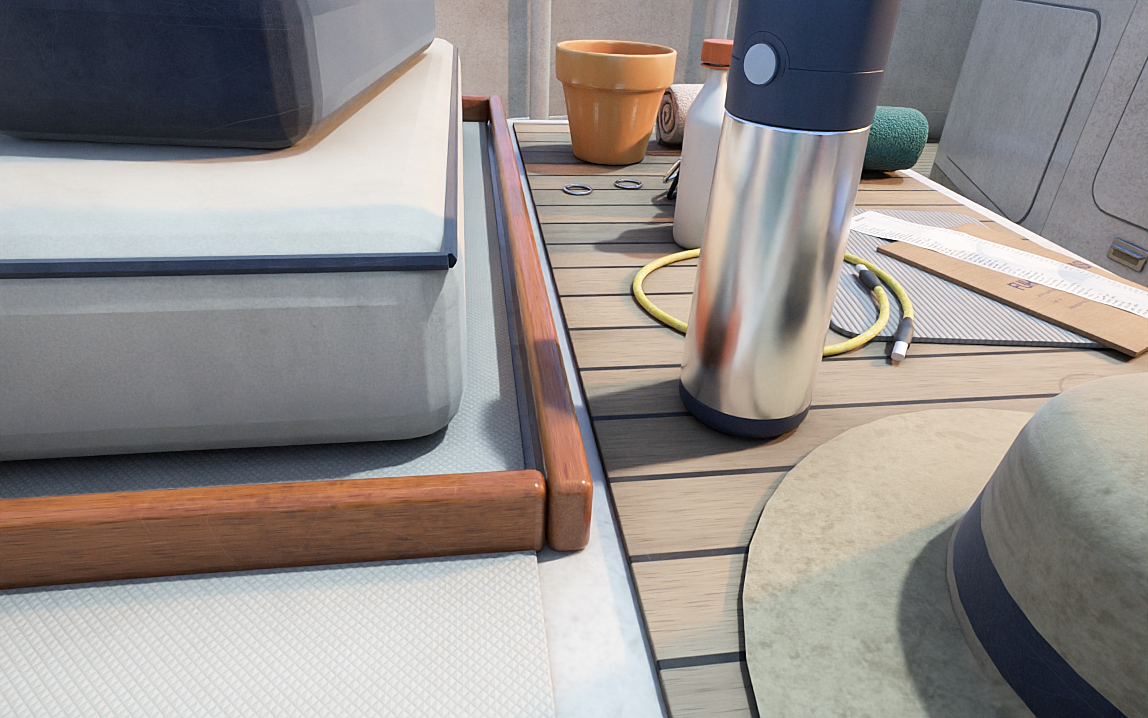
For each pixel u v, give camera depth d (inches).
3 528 10.24
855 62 11.17
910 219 27.77
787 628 10.49
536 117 115.42
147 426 12.51
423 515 11.24
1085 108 69.65
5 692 9.37
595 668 10.27
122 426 12.43
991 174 90.14
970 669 9.54
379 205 12.95
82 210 12.05
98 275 11.15
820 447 14.58
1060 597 8.43
